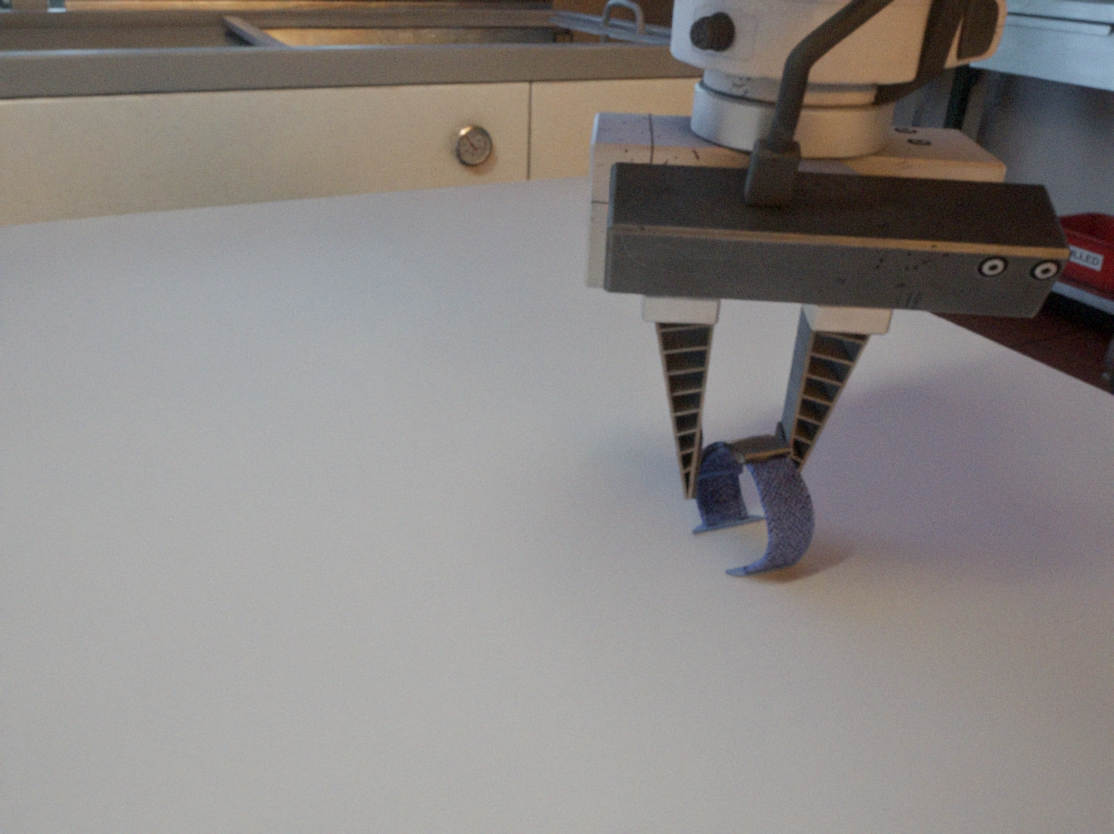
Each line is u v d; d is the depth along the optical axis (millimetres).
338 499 413
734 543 393
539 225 826
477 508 410
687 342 355
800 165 275
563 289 675
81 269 679
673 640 336
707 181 250
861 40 261
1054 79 2268
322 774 276
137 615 338
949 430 495
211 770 276
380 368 540
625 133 313
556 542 389
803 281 248
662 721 301
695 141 306
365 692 308
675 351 352
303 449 452
